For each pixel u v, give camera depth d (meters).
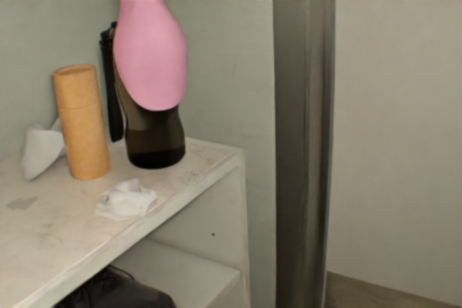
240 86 0.755
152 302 0.531
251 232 0.866
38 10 0.615
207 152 0.584
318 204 0.818
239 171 0.594
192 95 0.816
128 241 0.427
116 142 0.614
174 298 0.612
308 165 0.738
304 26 0.648
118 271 0.669
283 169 0.762
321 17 0.678
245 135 0.788
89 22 0.705
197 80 0.798
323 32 0.695
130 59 0.467
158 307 0.528
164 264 0.683
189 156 0.575
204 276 0.654
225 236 0.653
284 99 0.711
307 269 0.838
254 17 0.692
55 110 0.682
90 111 0.499
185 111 0.839
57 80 0.478
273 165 0.780
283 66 0.690
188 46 0.780
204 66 0.778
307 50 0.663
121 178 0.528
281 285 0.867
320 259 0.874
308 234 0.801
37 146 0.550
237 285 0.680
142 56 0.463
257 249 0.875
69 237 0.417
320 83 0.719
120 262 0.690
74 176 0.528
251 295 0.936
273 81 0.718
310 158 0.737
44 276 0.362
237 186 0.604
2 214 0.458
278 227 0.816
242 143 0.798
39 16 0.619
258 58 0.717
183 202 0.496
